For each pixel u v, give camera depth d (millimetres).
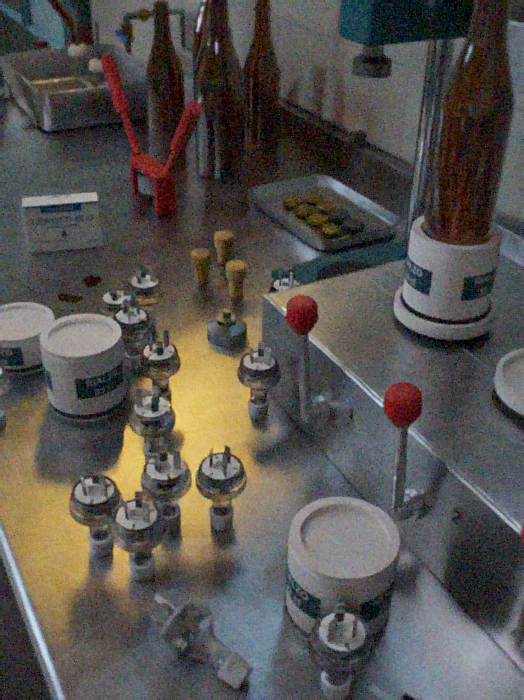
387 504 639
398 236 1173
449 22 869
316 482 734
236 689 551
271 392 839
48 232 1096
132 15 1772
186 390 849
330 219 1216
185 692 554
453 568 617
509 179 1079
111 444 773
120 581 635
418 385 674
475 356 712
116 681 560
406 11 834
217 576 641
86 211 1093
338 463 745
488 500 561
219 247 1068
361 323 756
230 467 652
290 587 585
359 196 1253
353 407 693
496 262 709
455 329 716
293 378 784
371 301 791
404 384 569
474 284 700
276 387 825
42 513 695
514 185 1074
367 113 1325
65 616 605
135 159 1239
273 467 750
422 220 729
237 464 656
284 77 1531
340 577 543
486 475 582
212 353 908
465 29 882
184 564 651
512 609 563
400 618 610
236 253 1118
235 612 612
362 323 756
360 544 574
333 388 717
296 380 779
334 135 1394
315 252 1124
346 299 793
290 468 749
